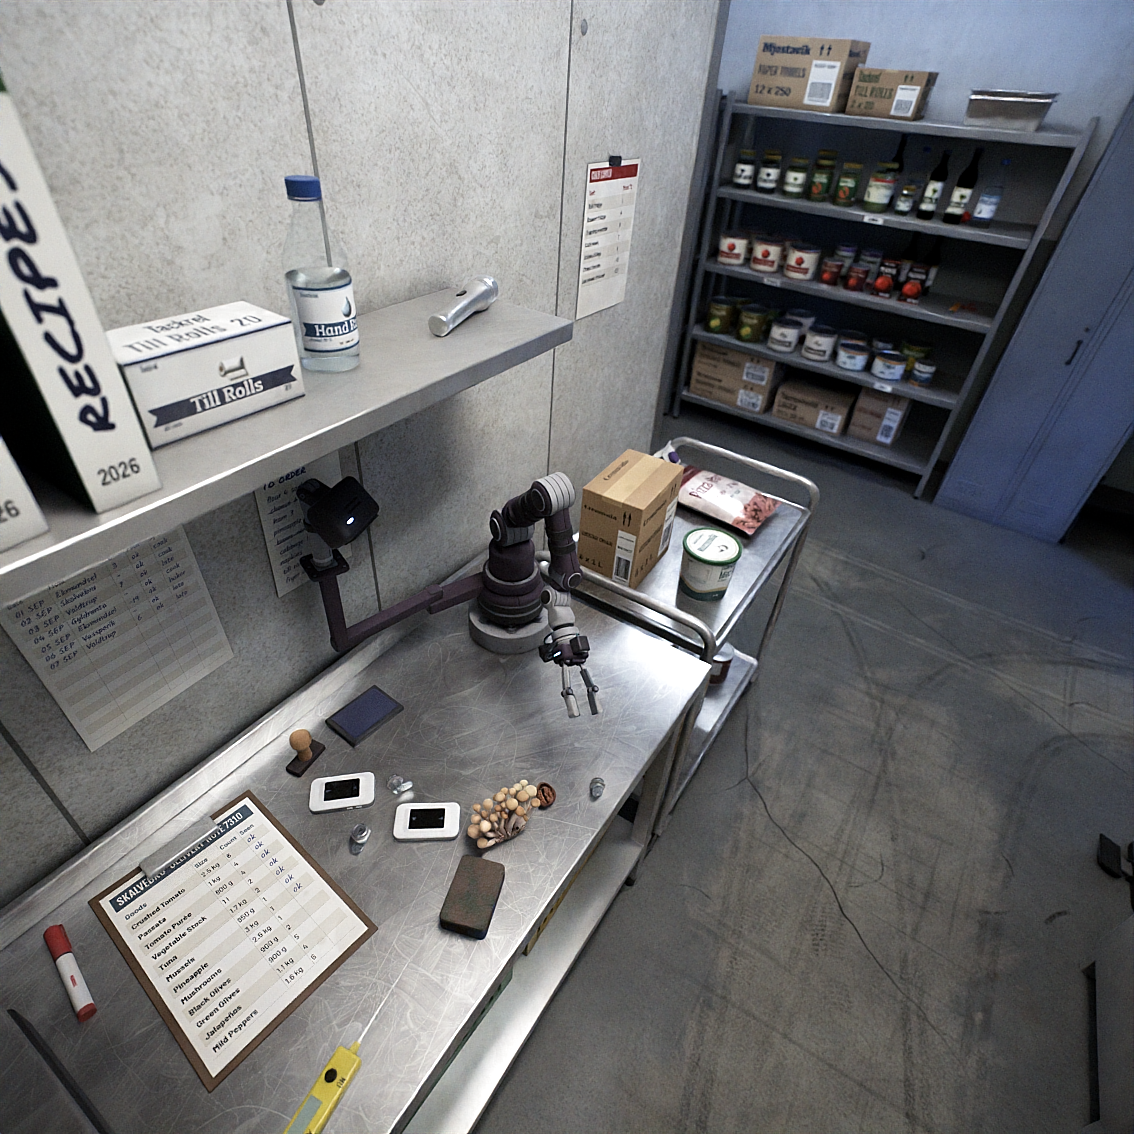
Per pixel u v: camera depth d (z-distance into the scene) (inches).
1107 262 106.52
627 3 46.43
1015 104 106.22
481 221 42.72
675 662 51.98
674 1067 59.54
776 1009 63.68
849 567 120.92
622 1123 56.26
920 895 73.42
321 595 43.89
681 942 67.96
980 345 136.47
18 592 19.39
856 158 132.43
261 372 26.62
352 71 31.61
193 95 26.55
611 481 57.99
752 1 129.46
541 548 68.48
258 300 32.11
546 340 37.32
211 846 37.84
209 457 24.34
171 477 23.13
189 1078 29.82
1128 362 111.11
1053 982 67.41
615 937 67.95
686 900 71.40
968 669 102.01
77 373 19.09
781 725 91.15
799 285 133.44
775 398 158.01
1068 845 79.49
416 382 30.65
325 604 41.68
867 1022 63.35
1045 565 125.46
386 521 46.50
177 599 34.68
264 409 27.42
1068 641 108.67
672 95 55.80
